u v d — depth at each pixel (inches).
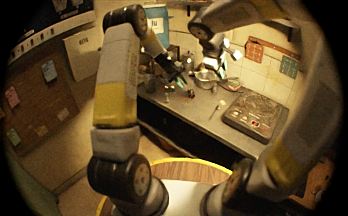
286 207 21.88
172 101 38.35
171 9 44.84
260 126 27.64
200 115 34.32
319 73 4.06
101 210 16.88
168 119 60.72
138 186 11.97
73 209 43.72
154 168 22.49
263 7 6.27
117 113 11.64
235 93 40.45
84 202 47.13
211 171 21.69
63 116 40.52
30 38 21.14
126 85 12.26
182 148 50.38
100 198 49.53
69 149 47.16
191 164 22.83
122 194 10.79
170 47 47.64
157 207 14.84
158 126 58.10
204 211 14.64
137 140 13.59
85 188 52.05
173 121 59.82
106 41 12.71
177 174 21.64
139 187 12.12
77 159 51.55
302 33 22.45
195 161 23.24
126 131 11.90
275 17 6.35
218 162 45.62
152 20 37.81
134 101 13.88
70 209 43.40
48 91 33.42
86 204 46.61
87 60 37.14
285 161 6.75
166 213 15.60
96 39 36.03
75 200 47.05
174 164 22.95
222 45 15.37
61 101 38.19
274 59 31.79
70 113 42.29
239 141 28.40
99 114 11.92
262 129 27.02
